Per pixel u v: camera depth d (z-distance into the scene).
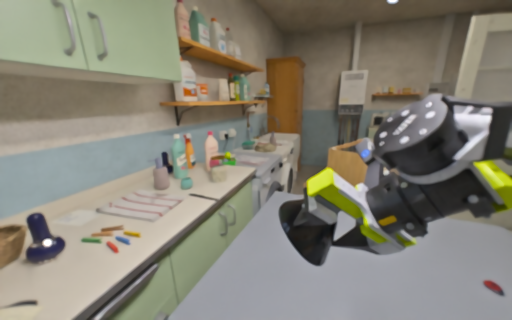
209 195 1.036
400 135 0.181
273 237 0.786
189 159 1.434
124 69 0.792
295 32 3.846
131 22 0.803
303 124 4.296
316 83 4.001
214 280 0.600
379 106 3.755
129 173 1.183
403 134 0.179
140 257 0.625
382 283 0.582
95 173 1.015
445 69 3.312
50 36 0.586
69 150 0.909
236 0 2.161
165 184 1.100
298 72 3.126
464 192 0.179
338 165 2.074
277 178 1.932
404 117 0.193
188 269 0.880
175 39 1.018
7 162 0.739
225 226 1.165
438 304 0.521
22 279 0.552
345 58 3.729
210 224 1.015
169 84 1.407
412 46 3.372
